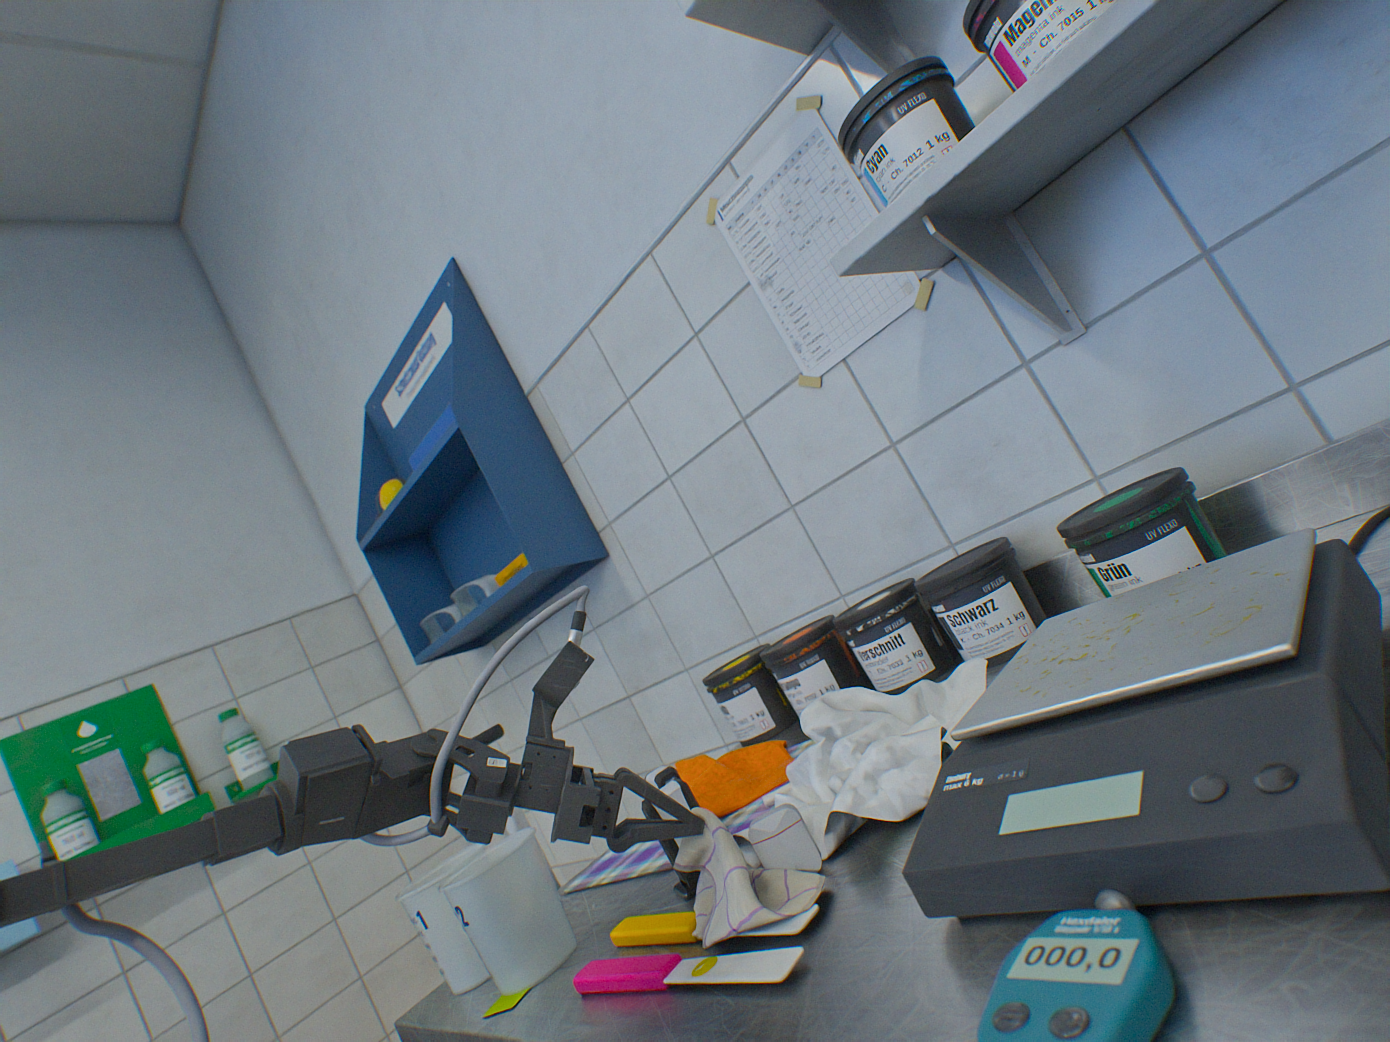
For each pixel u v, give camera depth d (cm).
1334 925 29.1
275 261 207.8
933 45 86.2
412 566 184.9
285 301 210.1
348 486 214.6
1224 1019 27.7
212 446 222.5
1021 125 62.2
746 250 108.9
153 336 225.3
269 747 199.6
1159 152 75.4
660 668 146.2
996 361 90.7
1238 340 75.2
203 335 234.6
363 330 186.5
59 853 162.0
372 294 179.4
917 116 72.6
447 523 183.0
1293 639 37.1
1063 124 67.1
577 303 135.0
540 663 173.6
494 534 170.8
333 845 199.1
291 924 186.7
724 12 80.8
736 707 114.7
